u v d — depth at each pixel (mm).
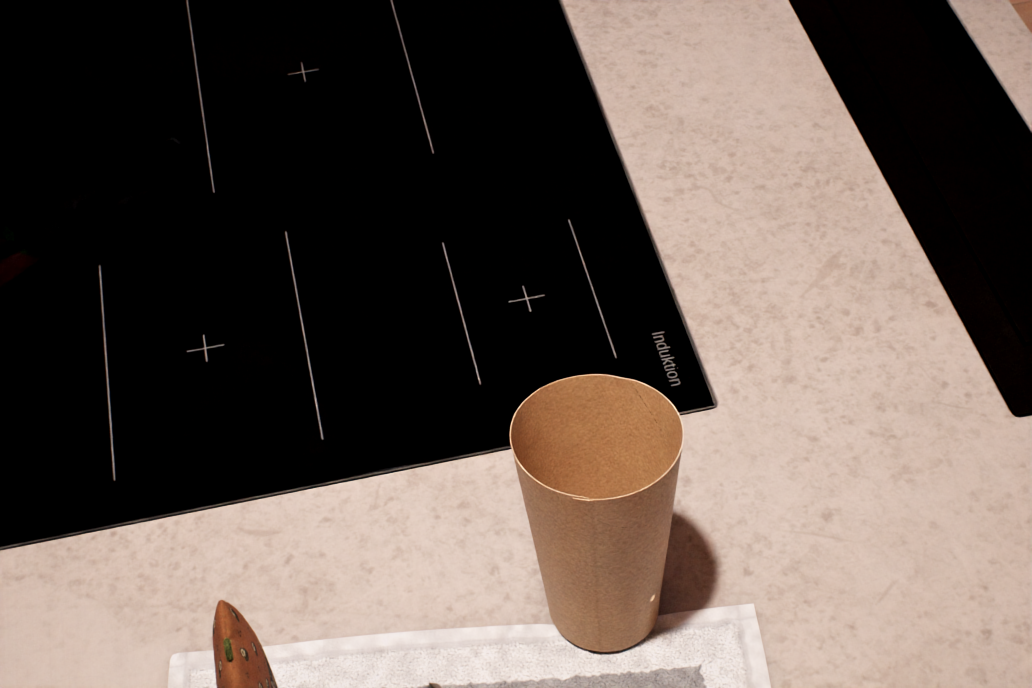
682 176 1194
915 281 1116
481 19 1325
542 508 851
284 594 976
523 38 1307
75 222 1193
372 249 1160
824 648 934
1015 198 1163
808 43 1286
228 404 1073
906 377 1061
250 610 969
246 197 1202
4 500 1031
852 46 1281
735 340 1089
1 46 1332
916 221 1153
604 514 834
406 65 1292
